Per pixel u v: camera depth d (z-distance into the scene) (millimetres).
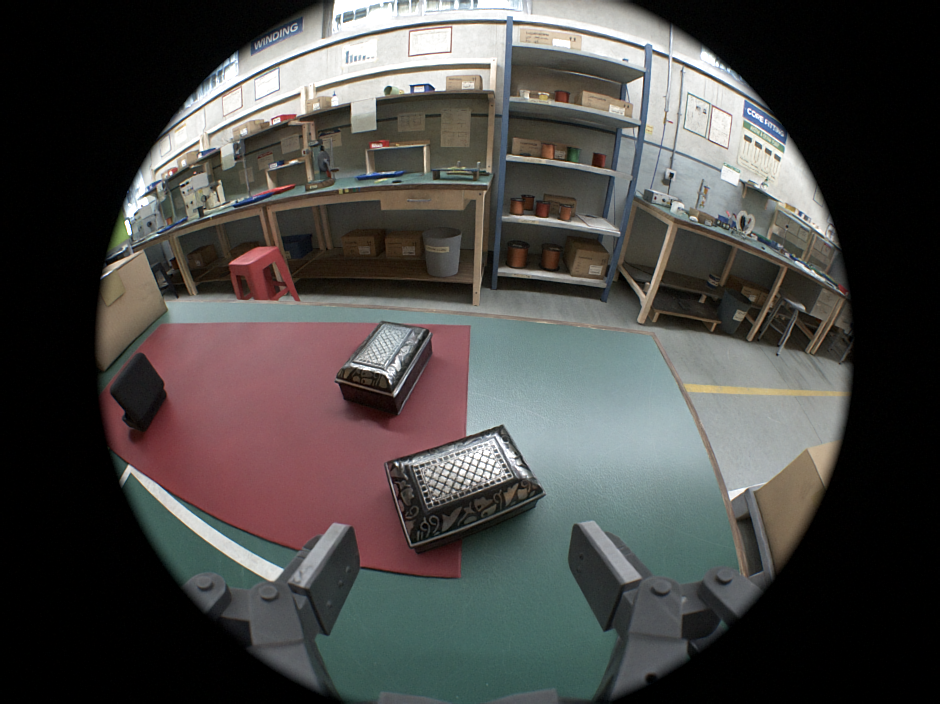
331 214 2133
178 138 1422
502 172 1456
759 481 778
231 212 1395
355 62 1287
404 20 1051
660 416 220
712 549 121
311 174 1854
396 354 220
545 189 1873
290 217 2154
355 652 85
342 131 1667
